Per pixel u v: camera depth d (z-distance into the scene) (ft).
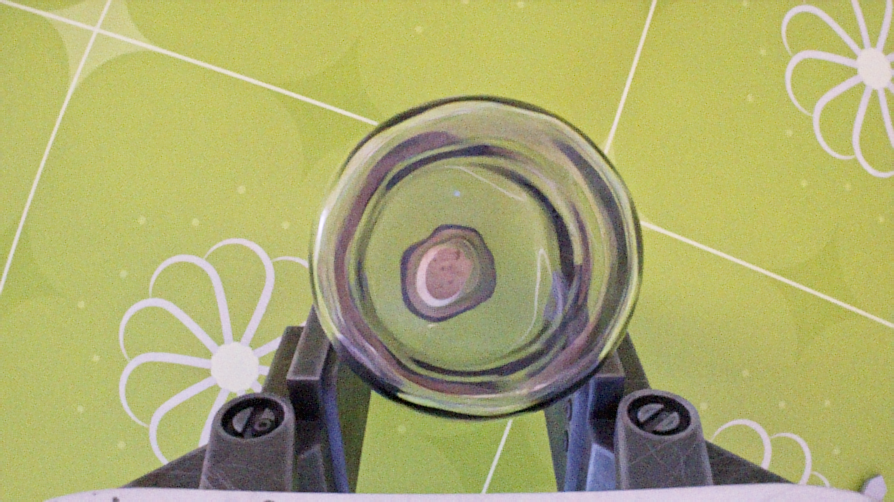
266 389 0.360
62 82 0.567
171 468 0.304
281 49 0.575
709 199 0.585
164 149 0.569
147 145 0.568
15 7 0.567
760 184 0.587
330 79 0.576
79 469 0.557
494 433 0.572
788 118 0.590
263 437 0.299
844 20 0.596
